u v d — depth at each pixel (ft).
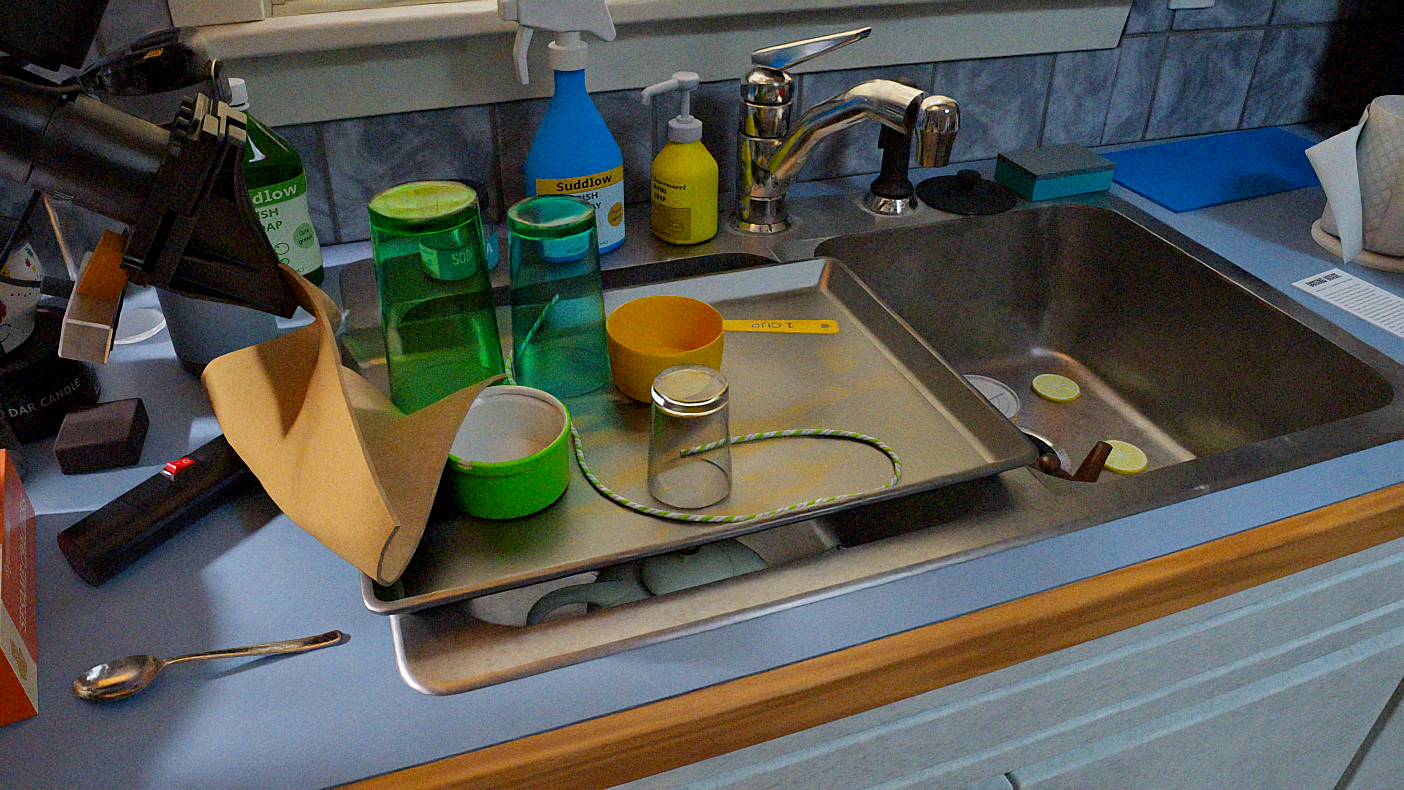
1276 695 2.713
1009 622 1.905
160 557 2.017
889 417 2.431
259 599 1.927
